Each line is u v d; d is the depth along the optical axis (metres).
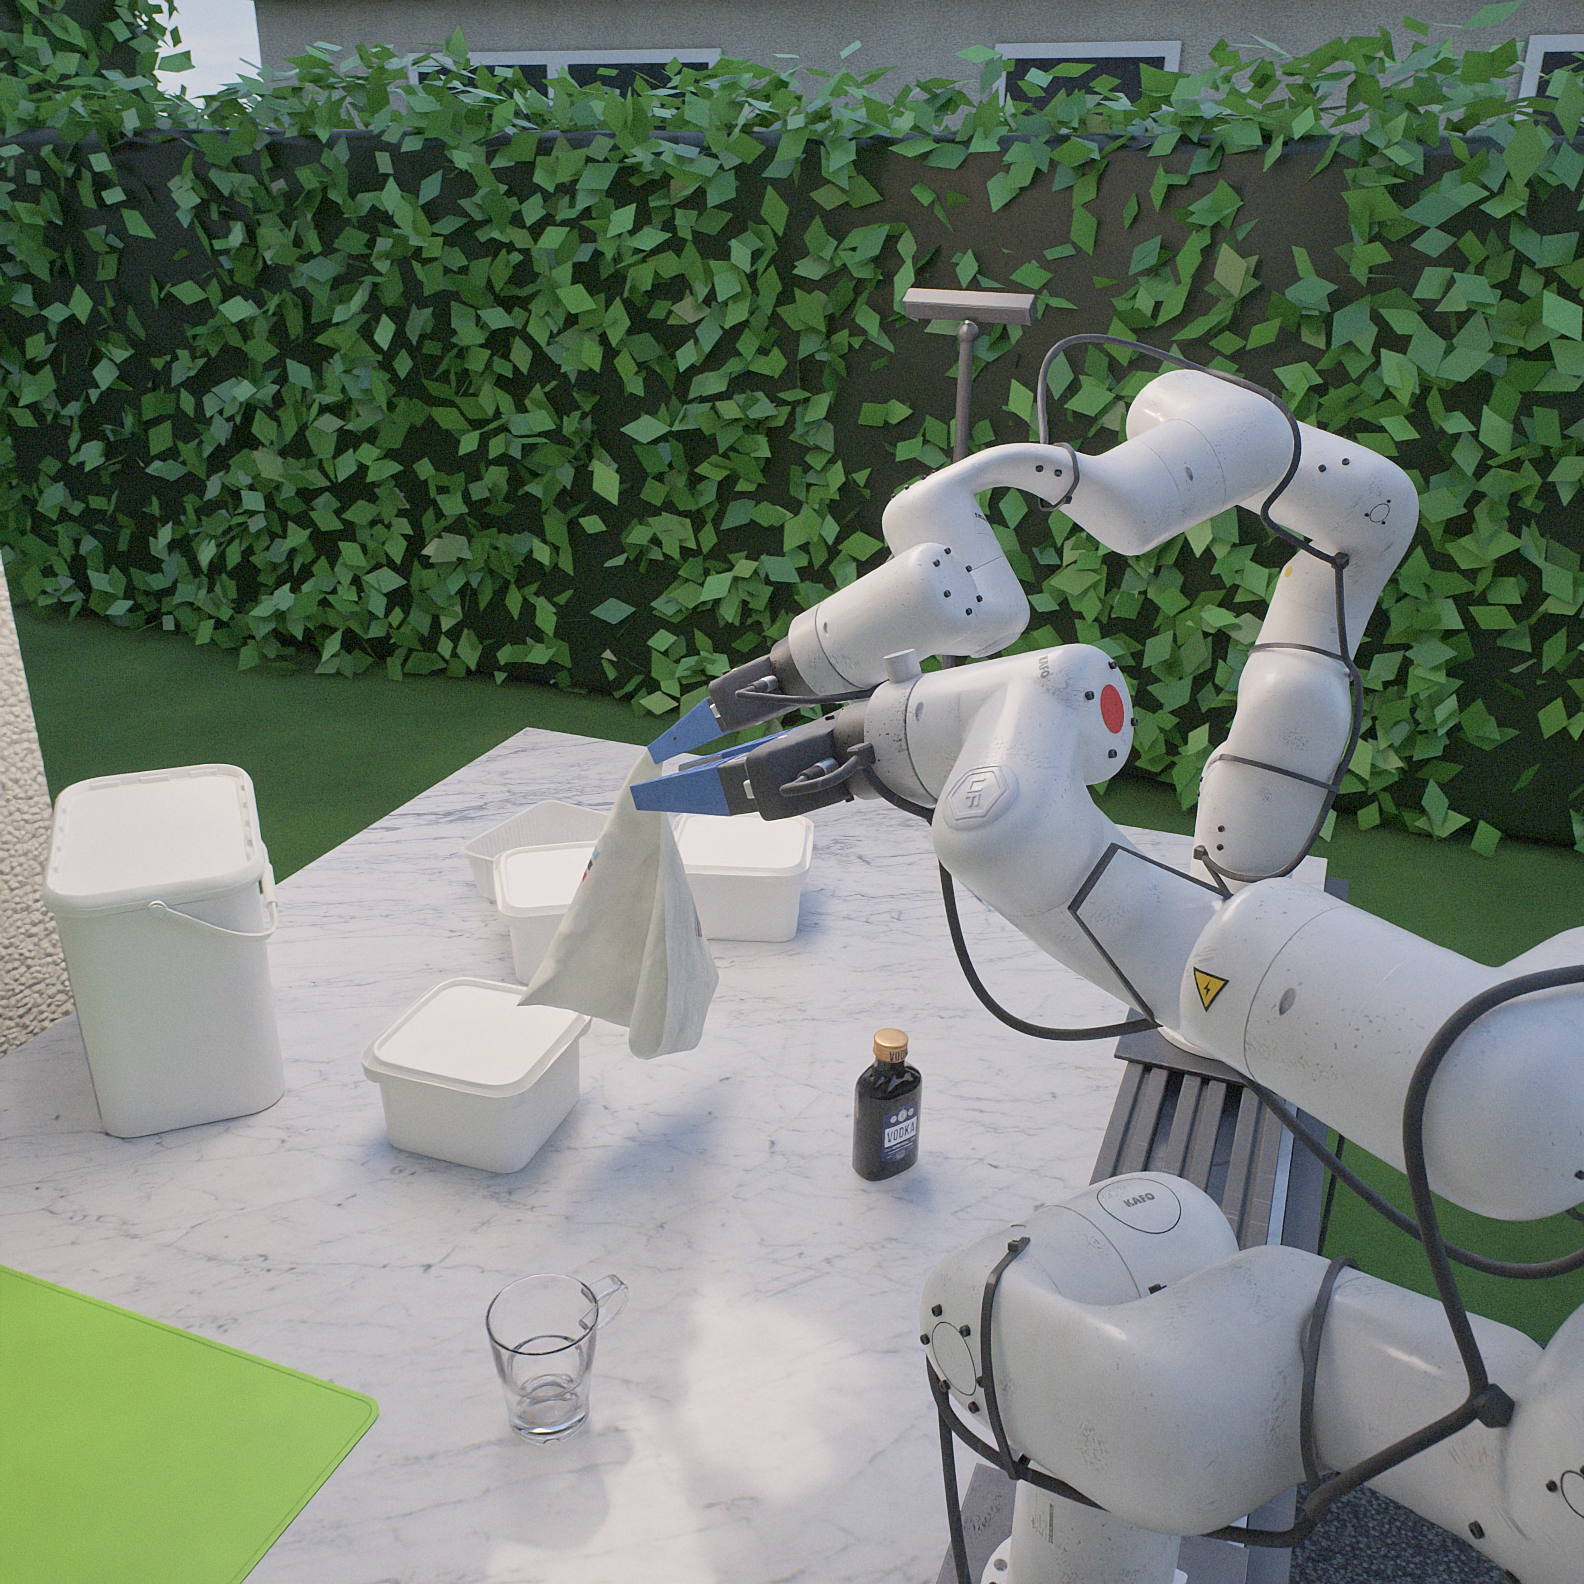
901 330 3.828
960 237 3.686
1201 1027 0.611
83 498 5.170
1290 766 1.247
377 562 4.767
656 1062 1.498
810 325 3.879
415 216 4.051
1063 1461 0.657
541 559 4.421
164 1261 1.219
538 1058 1.323
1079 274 3.607
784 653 1.106
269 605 4.744
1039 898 0.712
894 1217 1.282
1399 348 3.393
